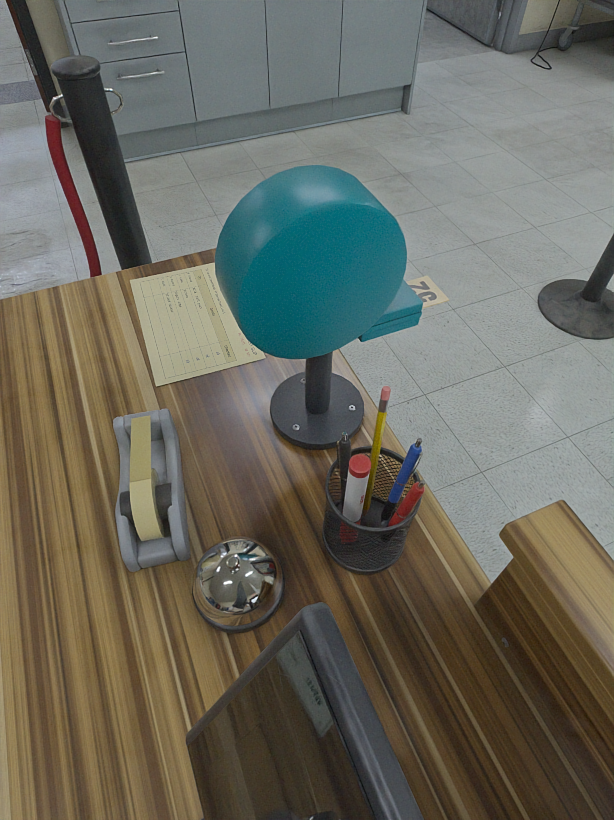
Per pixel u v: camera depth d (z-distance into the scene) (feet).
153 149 8.229
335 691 0.681
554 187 7.819
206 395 2.035
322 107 8.829
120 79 7.051
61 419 1.956
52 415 1.967
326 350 1.574
